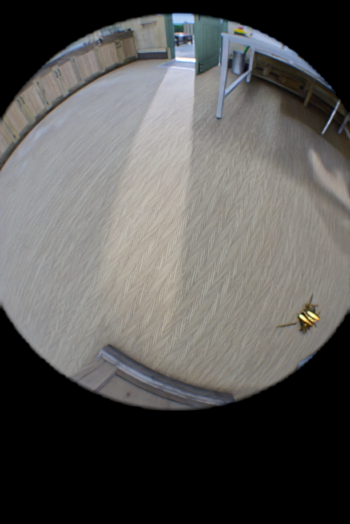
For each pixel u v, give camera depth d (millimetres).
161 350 564
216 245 766
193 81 1548
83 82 1769
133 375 420
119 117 1253
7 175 1154
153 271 730
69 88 1628
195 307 652
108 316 637
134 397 279
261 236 769
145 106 1302
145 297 679
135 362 518
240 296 657
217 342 569
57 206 904
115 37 1499
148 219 837
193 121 1157
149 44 1953
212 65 1781
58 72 1237
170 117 1193
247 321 601
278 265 699
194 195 882
